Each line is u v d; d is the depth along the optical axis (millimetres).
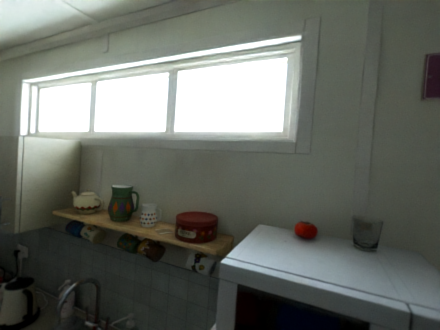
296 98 864
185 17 1021
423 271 530
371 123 722
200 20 989
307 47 801
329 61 778
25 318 1130
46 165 1147
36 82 1581
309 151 797
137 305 1117
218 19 953
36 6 1088
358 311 413
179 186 1030
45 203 1156
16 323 1132
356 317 414
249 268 503
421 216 674
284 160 838
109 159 1217
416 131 680
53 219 1197
